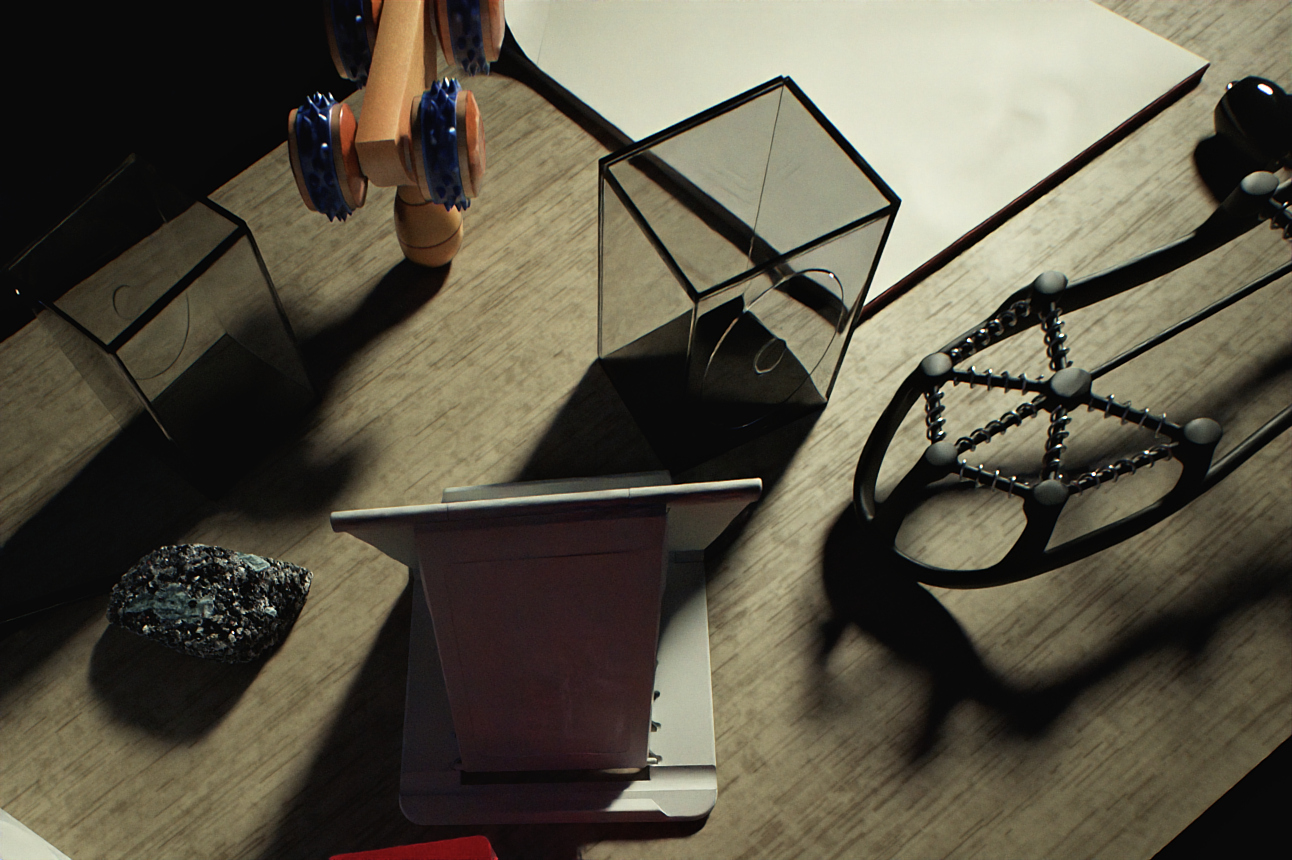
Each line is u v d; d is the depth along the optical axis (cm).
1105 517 27.0
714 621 28.0
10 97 134.0
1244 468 26.7
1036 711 25.4
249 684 30.2
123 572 32.4
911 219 31.3
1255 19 32.4
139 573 29.6
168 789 29.3
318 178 27.6
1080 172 31.4
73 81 132.6
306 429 33.5
